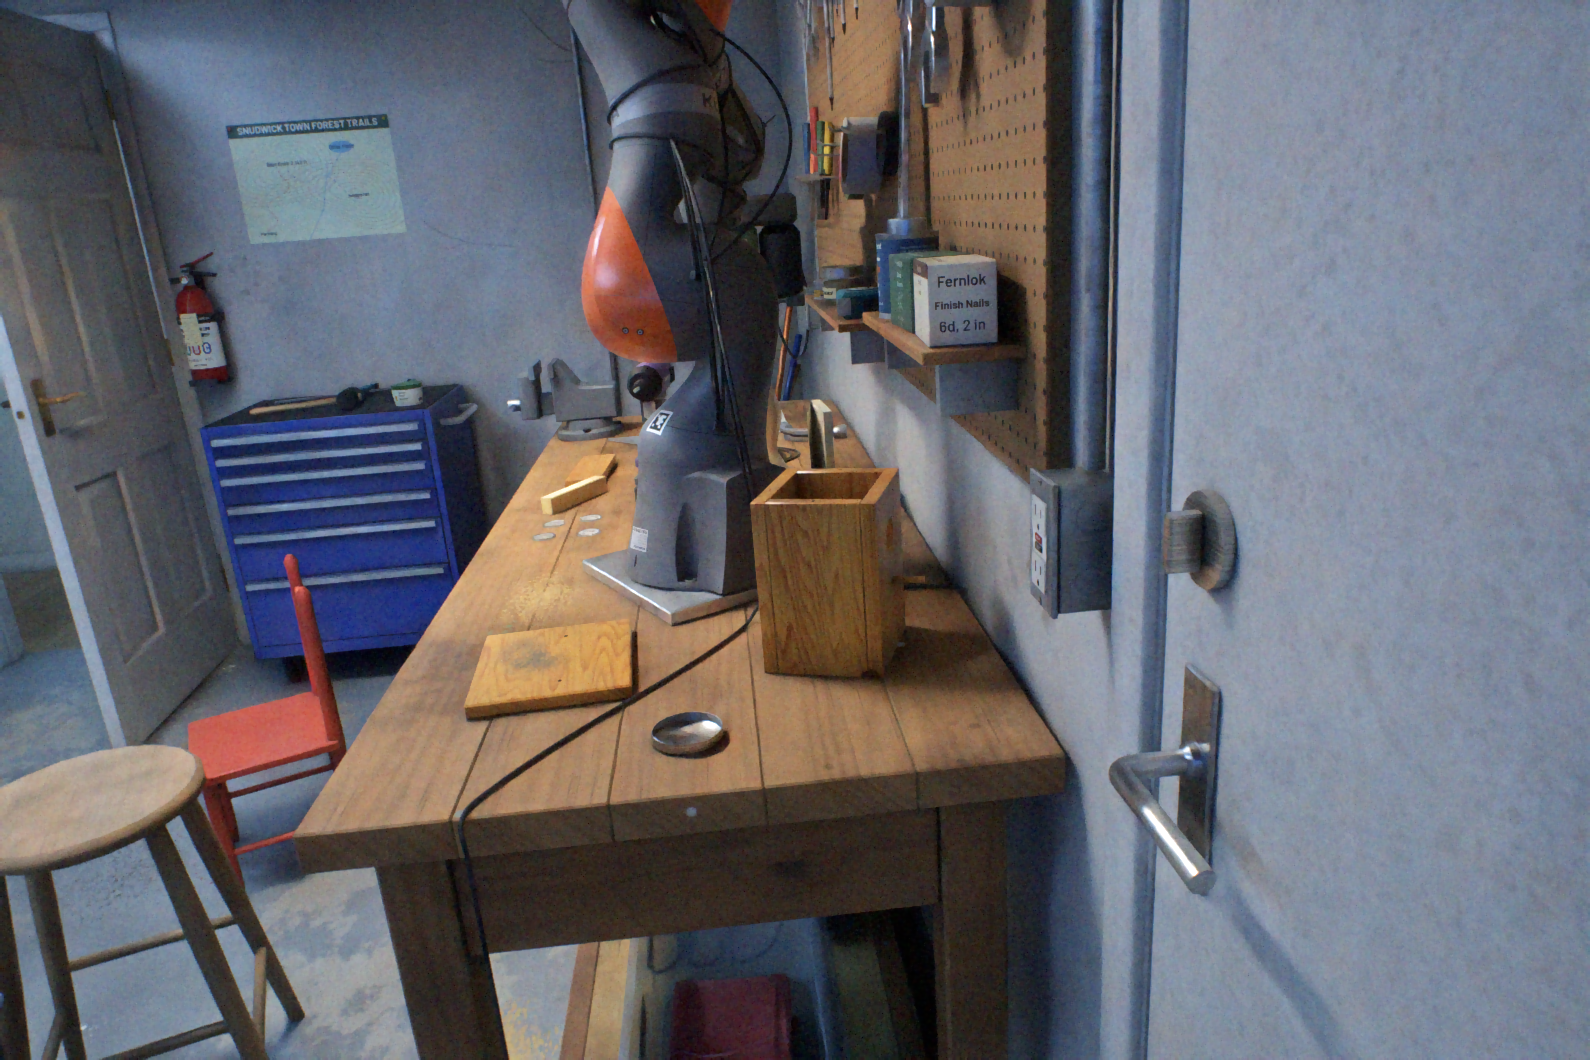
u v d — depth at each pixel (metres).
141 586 3.154
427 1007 1.009
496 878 0.987
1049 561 0.784
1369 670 0.486
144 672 3.114
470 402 3.599
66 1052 1.769
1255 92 0.538
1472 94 0.386
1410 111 0.421
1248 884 0.627
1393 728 0.471
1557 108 0.348
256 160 3.315
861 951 1.731
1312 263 0.501
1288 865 0.577
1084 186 0.787
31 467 2.725
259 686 3.416
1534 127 0.359
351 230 3.401
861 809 0.928
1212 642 0.647
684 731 1.017
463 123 3.337
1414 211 0.425
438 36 3.256
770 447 1.867
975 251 1.032
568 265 3.494
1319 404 0.507
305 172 3.338
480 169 3.382
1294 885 0.572
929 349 0.896
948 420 1.341
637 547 1.383
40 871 1.399
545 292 3.513
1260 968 0.621
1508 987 0.410
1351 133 0.461
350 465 3.465
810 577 1.084
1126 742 0.771
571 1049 1.569
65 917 2.291
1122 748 0.778
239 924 1.818
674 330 1.277
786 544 1.080
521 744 1.016
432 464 3.166
